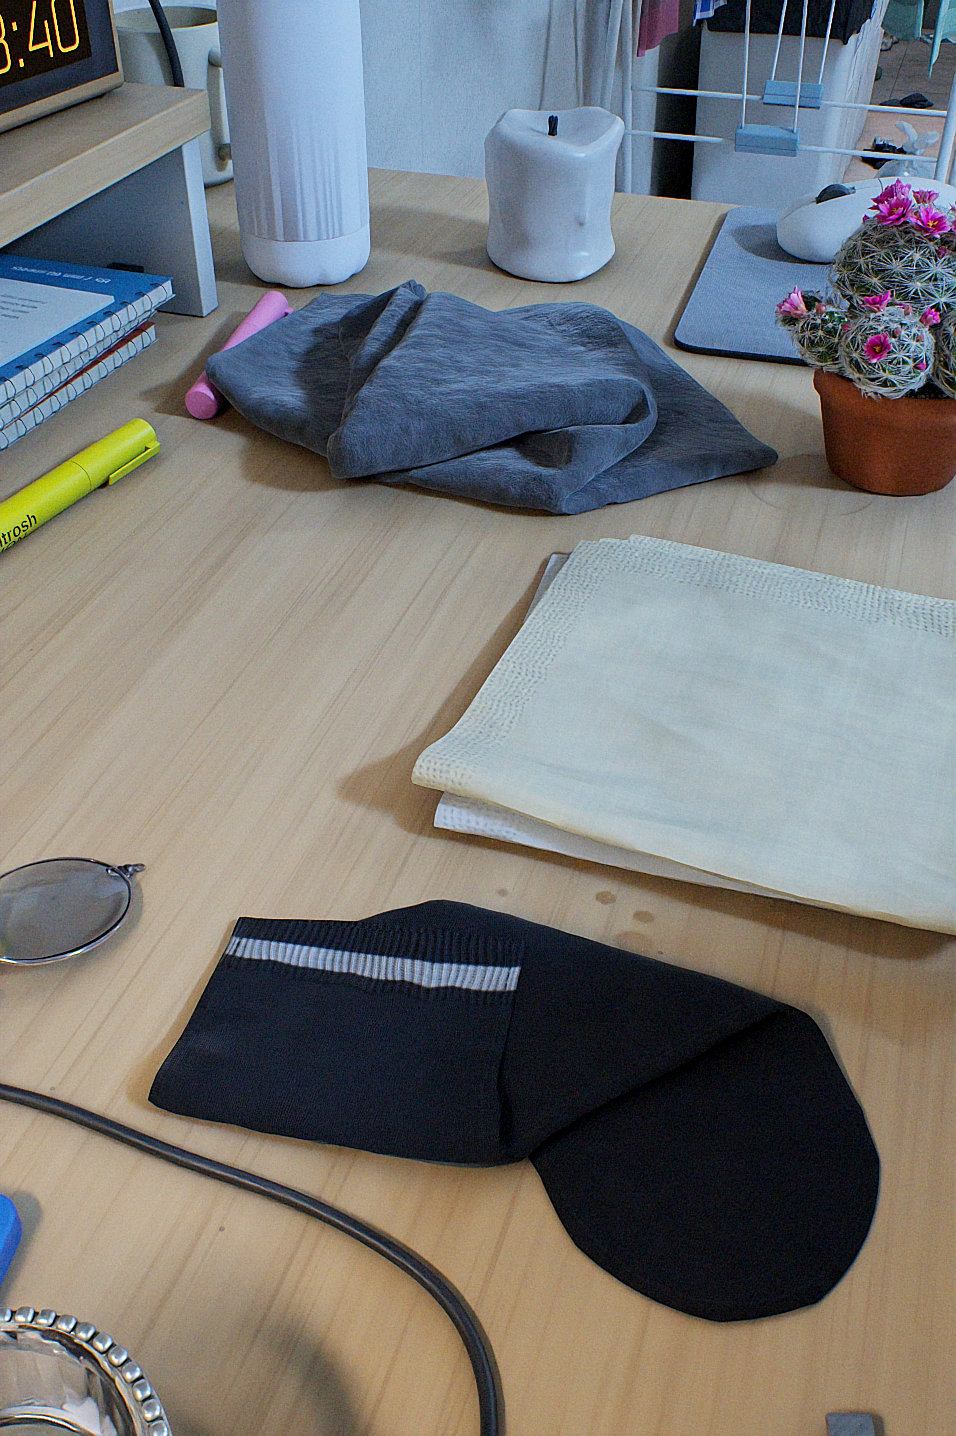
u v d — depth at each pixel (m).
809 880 0.353
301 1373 0.265
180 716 0.429
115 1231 0.289
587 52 2.167
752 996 0.325
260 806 0.396
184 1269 0.282
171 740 0.420
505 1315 0.275
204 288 0.681
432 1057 0.319
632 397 0.541
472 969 0.336
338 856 0.380
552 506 0.523
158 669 0.449
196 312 0.687
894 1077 0.321
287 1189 0.293
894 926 0.359
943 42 4.481
